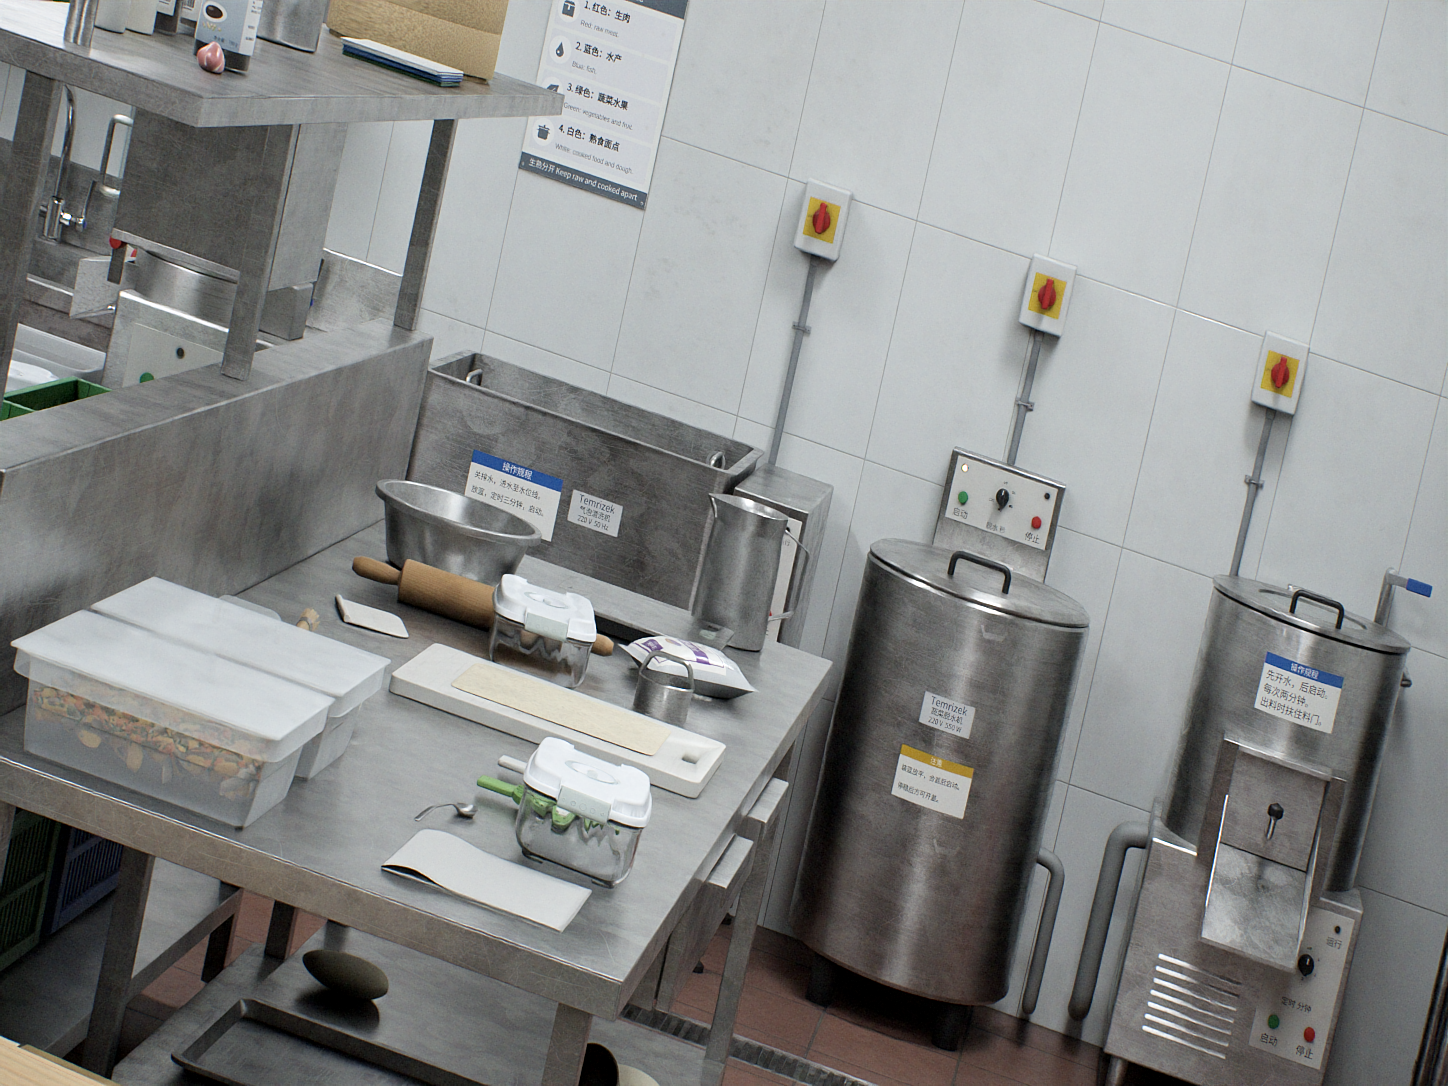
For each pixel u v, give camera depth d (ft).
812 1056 24.256
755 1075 23.446
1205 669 25.291
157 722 13.779
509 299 26.942
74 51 13.263
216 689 13.791
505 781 15.562
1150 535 26.455
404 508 19.086
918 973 25.154
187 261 17.732
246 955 20.954
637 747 16.564
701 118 26.648
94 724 13.567
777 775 20.587
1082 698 26.614
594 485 25.085
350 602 17.999
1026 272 26.424
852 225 26.564
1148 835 25.815
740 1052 24.184
